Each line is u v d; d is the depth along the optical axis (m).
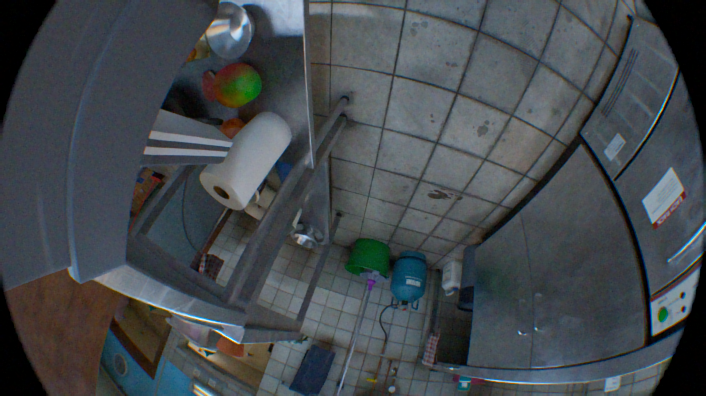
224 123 0.449
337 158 1.099
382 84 0.713
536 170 0.740
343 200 1.390
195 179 1.139
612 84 0.236
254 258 0.396
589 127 0.402
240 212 2.124
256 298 0.439
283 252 1.915
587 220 0.397
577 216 0.449
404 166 1.011
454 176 0.957
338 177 1.220
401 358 1.413
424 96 0.699
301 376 1.222
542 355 0.393
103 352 0.821
